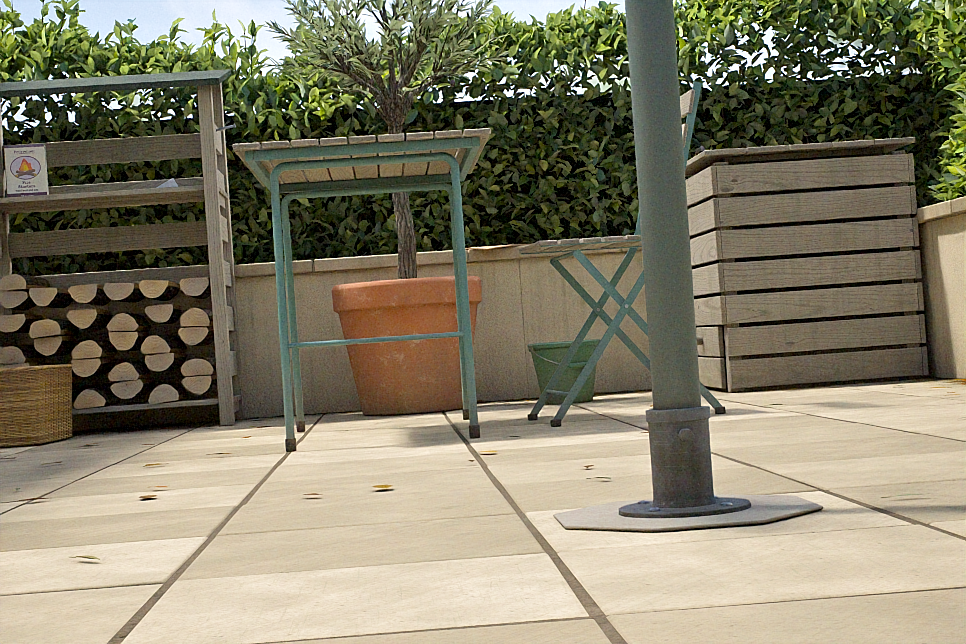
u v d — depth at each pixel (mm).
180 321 5420
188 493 2844
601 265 5895
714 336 5344
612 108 6383
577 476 2646
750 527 1858
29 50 6263
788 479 2359
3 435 4927
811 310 5239
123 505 2694
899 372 5254
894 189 5259
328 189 4646
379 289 5217
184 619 1483
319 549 1926
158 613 1527
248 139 6302
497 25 6394
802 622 1262
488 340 5869
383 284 5213
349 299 5281
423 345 5248
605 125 6326
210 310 5618
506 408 5251
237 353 5757
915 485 2170
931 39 6276
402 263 5416
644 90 2002
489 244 6351
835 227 5246
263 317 5823
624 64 6323
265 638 1360
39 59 6203
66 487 3177
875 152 5337
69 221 6233
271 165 4170
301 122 6249
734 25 6287
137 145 5760
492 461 3095
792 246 5238
